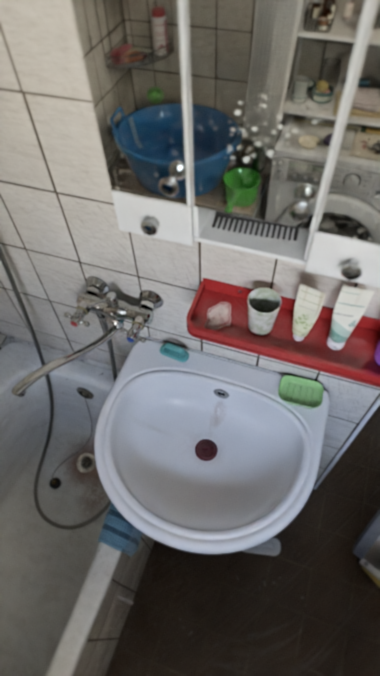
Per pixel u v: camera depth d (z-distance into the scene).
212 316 0.929
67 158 0.810
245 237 0.688
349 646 1.467
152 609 1.553
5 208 0.994
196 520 1.052
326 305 0.891
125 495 0.987
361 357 0.859
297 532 1.682
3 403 1.491
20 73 0.698
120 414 1.140
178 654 1.473
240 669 1.443
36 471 1.683
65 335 1.417
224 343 0.890
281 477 1.095
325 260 0.621
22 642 1.374
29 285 1.237
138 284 1.055
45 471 1.689
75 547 1.531
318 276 0.835
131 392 1.166
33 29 0.632
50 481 1.656
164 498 1.093
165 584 1.597
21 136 0.805
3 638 1.381
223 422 1.209
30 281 1.217
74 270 1.100
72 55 0.645
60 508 1.613
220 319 0.924
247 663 1.453
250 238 0.686
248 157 0.527
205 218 0.702
